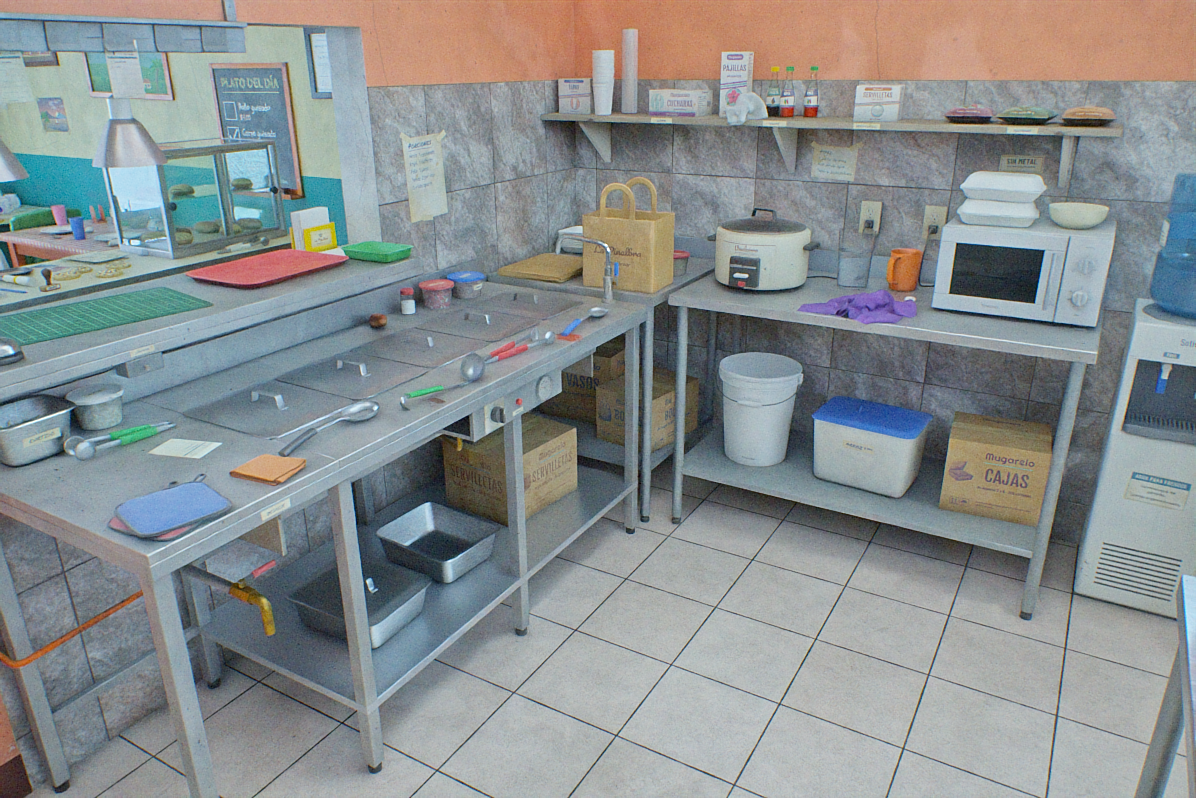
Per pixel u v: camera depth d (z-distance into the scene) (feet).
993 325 8.515
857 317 8.709
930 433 10.764
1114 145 8.836
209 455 5.964
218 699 7.874
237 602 8.081
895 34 9.539
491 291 10.197
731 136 10.852
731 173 11.006
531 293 9.963
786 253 9.532
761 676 8.114
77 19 6.043
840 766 7.072
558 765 7.104
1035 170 9.265
